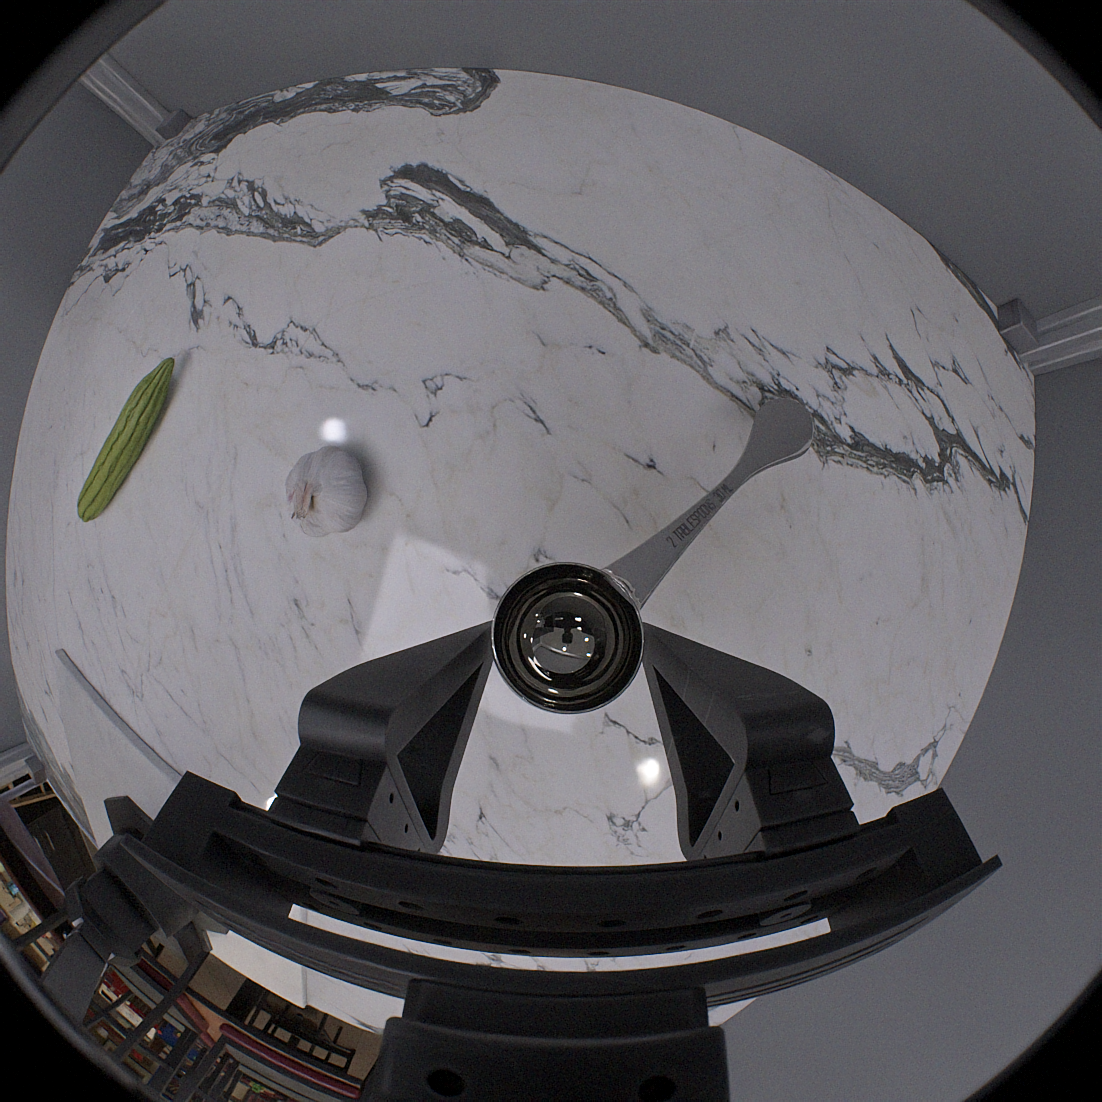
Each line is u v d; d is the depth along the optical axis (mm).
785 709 68
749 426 234
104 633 248
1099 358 120
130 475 241
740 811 62
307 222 231
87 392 238
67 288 232
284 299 234
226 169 227
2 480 224
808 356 231
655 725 242
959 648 238
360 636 242
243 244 231
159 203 228
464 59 209
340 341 235
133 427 209
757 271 229
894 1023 91
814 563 237
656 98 221
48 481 243
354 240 231
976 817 180
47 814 795
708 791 90
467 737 113
